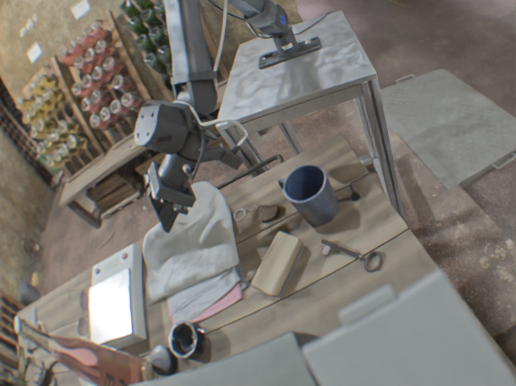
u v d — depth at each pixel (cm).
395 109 191.0
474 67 225.0
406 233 46.1
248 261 46.4
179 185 39.8
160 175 38.1
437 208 134.5
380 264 43.0
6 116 151.2
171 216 41.8
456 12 309.4
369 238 46.6
